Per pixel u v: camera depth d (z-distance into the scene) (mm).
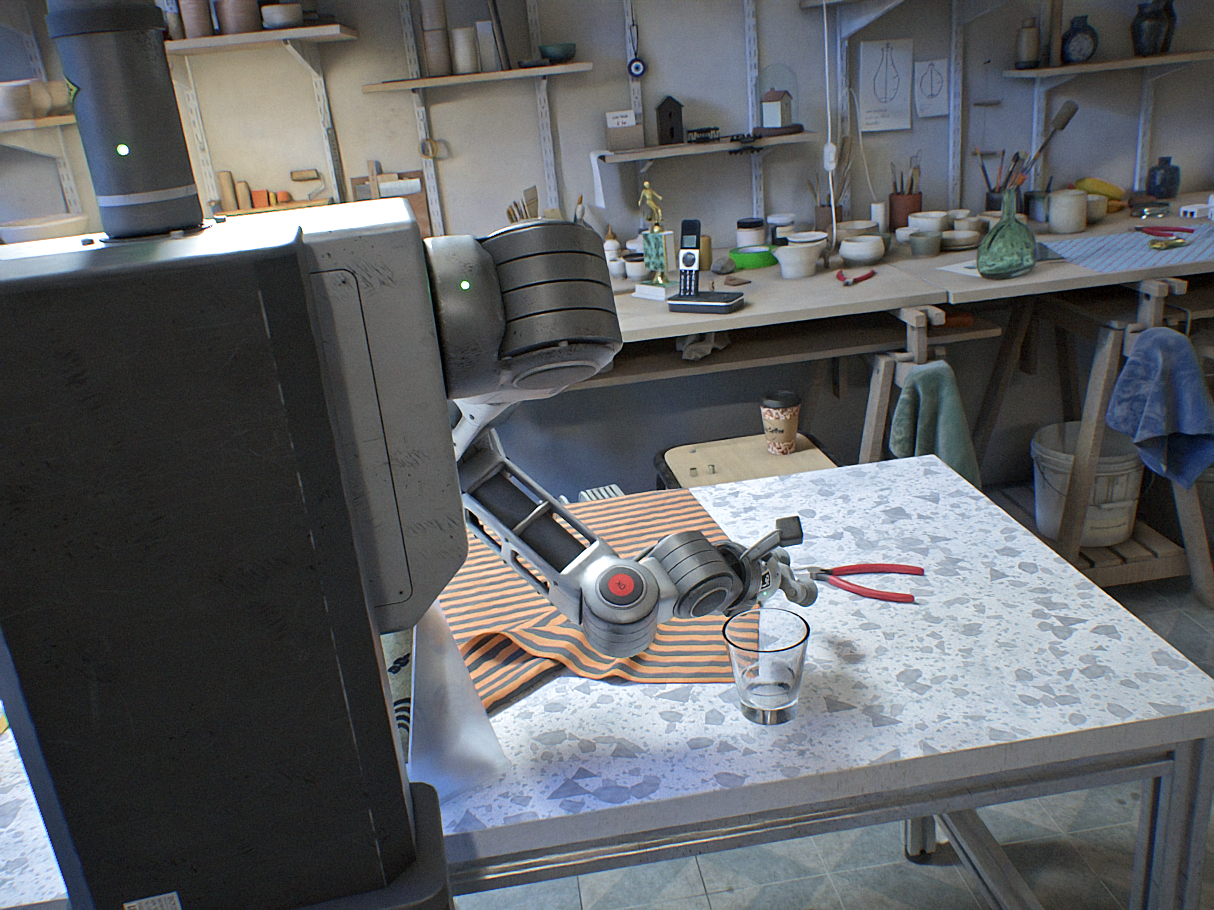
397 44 2732
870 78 2907
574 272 737
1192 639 2454
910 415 2235
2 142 2373
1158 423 2275
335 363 647
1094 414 2427
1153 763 1036
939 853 1897
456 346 718
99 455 522
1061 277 2278
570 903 1868
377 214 669
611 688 1137
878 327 2516
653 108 2818
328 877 630
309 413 548
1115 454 2737
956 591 1261
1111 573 2574
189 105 2705
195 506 541
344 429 662
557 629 1218
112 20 617
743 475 2053
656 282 2469
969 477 2205
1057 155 3047
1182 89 3027
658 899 1857
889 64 2901
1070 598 1221
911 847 1862
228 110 2735
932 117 2966
